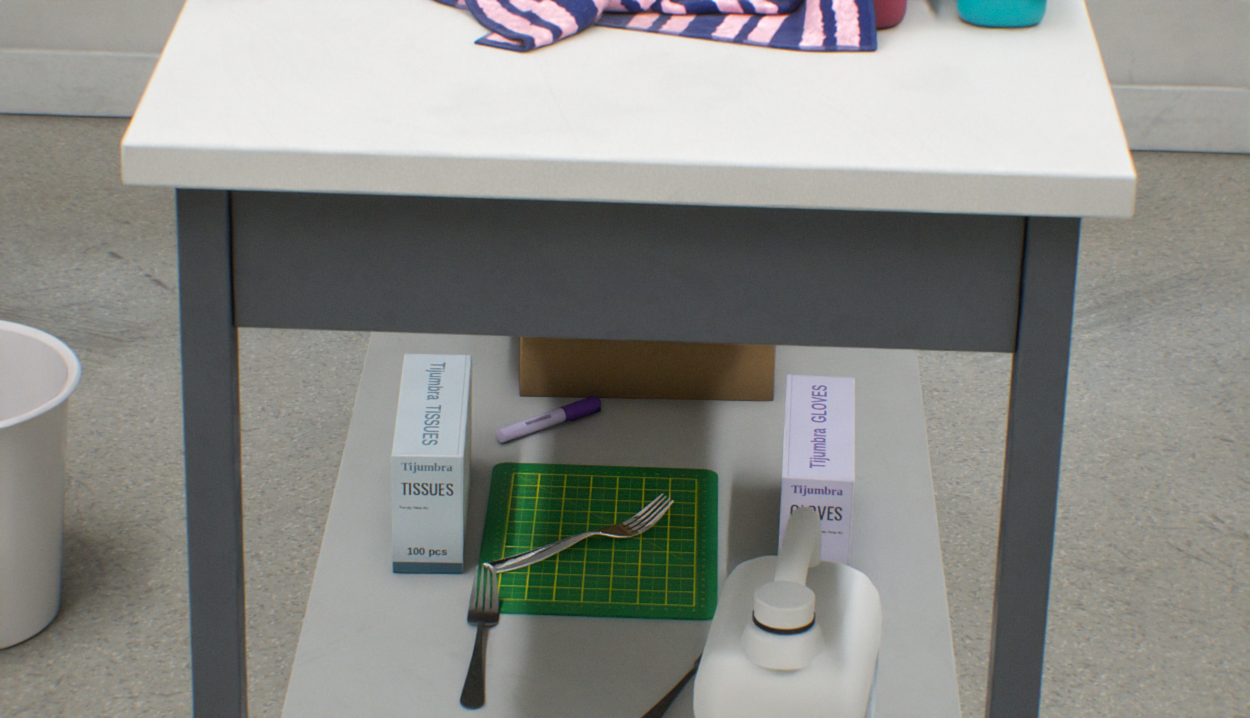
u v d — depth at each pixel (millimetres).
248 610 3490
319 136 2206
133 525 3656
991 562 3625
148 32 4747
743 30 2410
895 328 2268
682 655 2968
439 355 3242
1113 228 4497
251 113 2242
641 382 3438
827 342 2273
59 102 4778
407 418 3113
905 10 2434
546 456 3321
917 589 3089
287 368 4033
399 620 3013
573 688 2911
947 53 2384
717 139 2218
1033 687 2369
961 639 3469
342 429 3885
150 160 2194
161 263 4313
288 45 2366
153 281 4260
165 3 4729
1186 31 4702
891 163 2186
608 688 2913
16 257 4320
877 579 3105
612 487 3257
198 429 2306
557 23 2390
